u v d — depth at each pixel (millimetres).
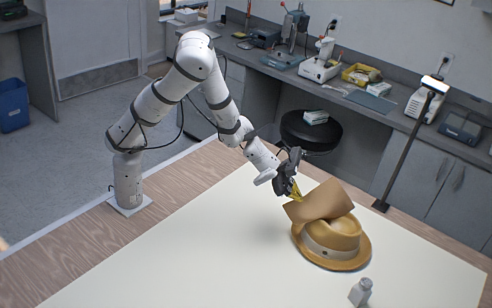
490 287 1274
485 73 2103
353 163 2887
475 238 1999
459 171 1914
